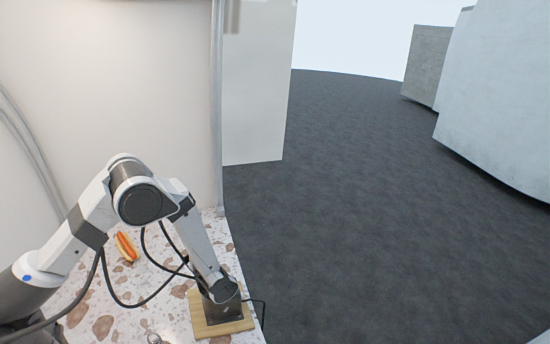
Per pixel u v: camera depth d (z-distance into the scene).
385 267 1.840
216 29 0.581
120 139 0.669
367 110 5.899
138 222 0.277
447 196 2.828
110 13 0.484
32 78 0.497
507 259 1.911
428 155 3.910
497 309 1.470
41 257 0.238
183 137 0.740
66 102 0.549
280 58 2.496
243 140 2.873
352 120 4.990
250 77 2.503
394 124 5.185
